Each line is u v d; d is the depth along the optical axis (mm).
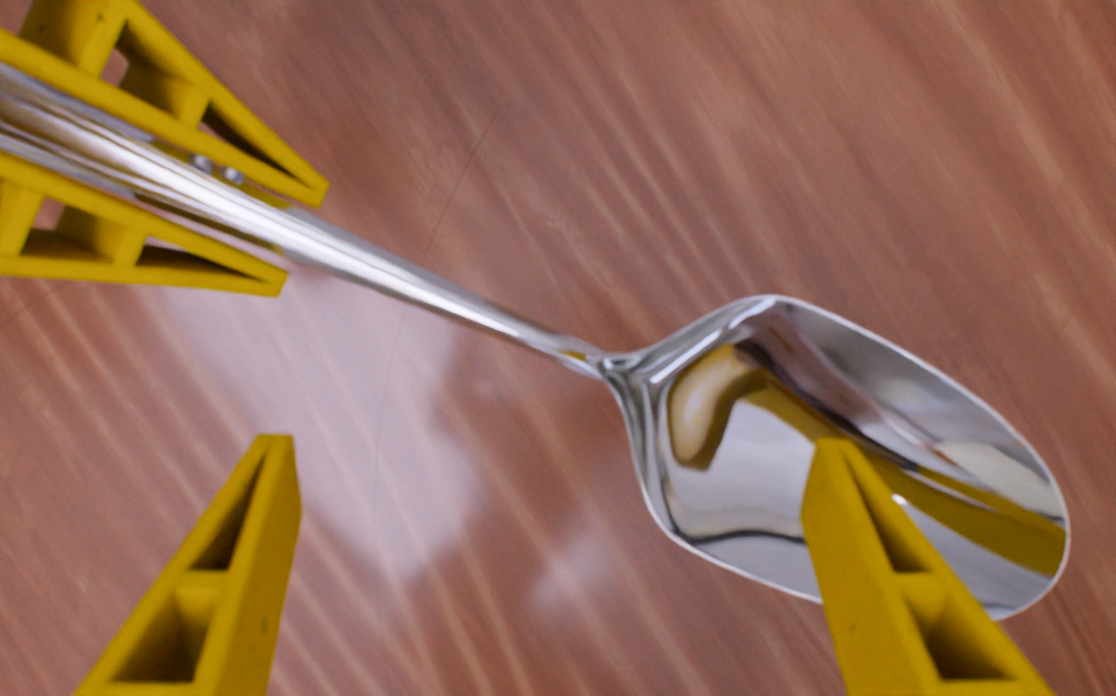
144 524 355
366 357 354
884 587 109
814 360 162
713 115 353
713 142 354
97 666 96
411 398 356
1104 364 362
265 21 347
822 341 160
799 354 162
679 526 162
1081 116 357
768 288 357
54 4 125
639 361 159
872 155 356
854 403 163
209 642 99
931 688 98
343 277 148
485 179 352
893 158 356
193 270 139
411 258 353
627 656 363
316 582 358
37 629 356
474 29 349
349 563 358
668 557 361
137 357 352
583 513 360
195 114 131
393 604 359
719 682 365
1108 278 361
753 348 163
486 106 351
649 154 353
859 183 356
